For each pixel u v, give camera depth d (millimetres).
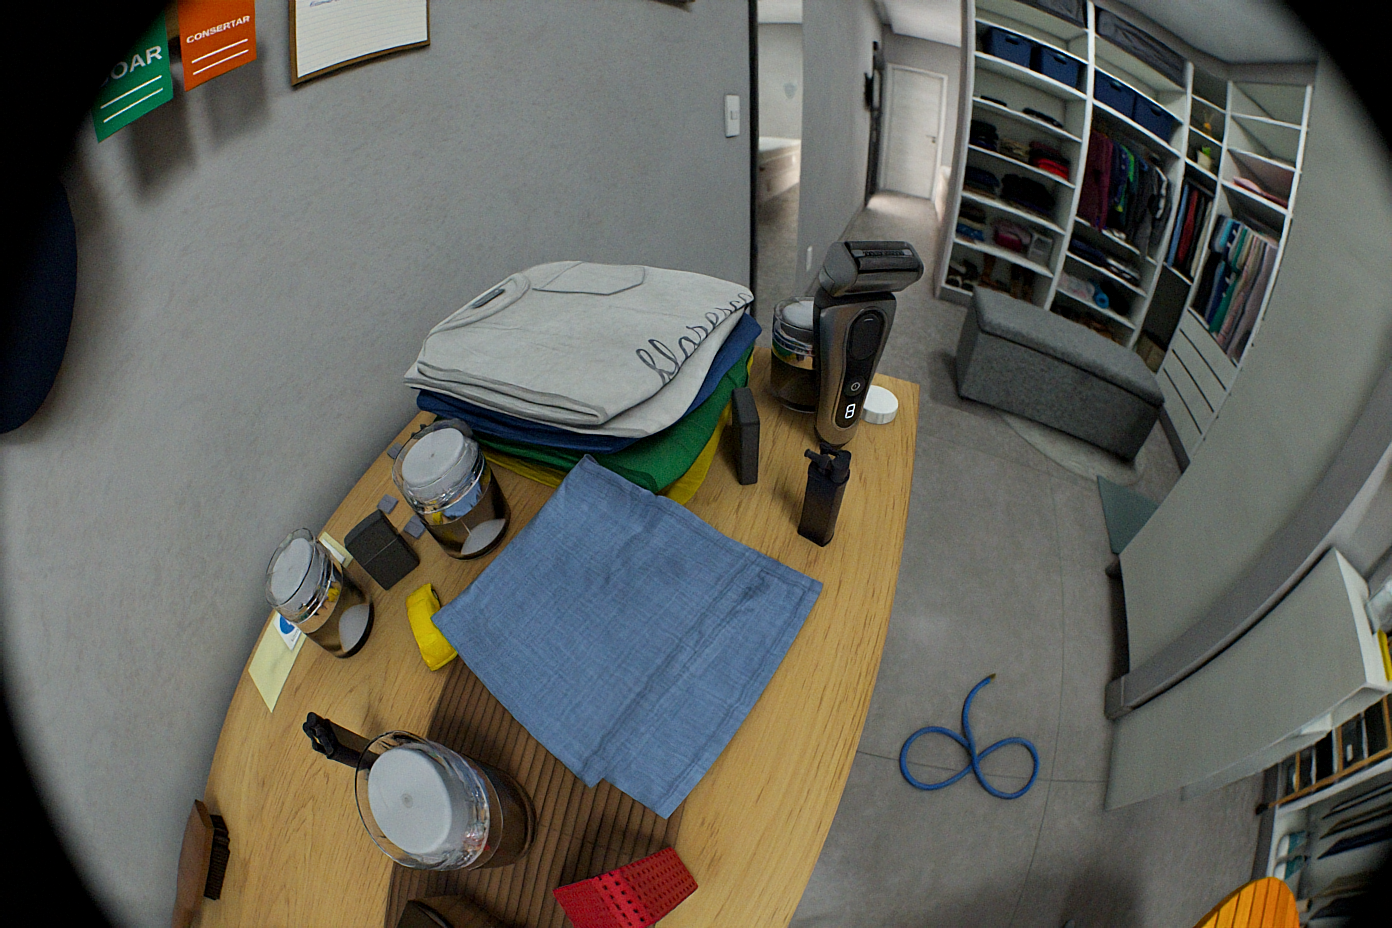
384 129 197
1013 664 1052
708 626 242
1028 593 1193
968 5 842
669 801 182
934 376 1908
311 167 150
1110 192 1377
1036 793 793
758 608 253
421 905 94
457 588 263
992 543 1321
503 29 221
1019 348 1477
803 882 156
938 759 911
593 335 286
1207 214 880
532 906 137
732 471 324
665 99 569
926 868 722
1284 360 296
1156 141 853
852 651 238
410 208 285
